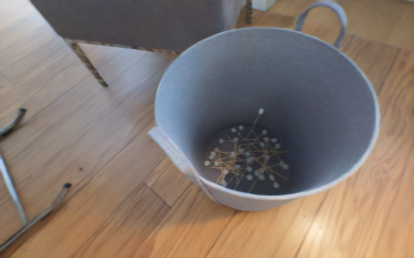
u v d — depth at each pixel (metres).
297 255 0.569
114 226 0.666
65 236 0.667
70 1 0.600
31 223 0.677
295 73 0.533
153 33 0.612
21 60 1.247
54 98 1.030
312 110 0.545
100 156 0.815
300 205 0.636
